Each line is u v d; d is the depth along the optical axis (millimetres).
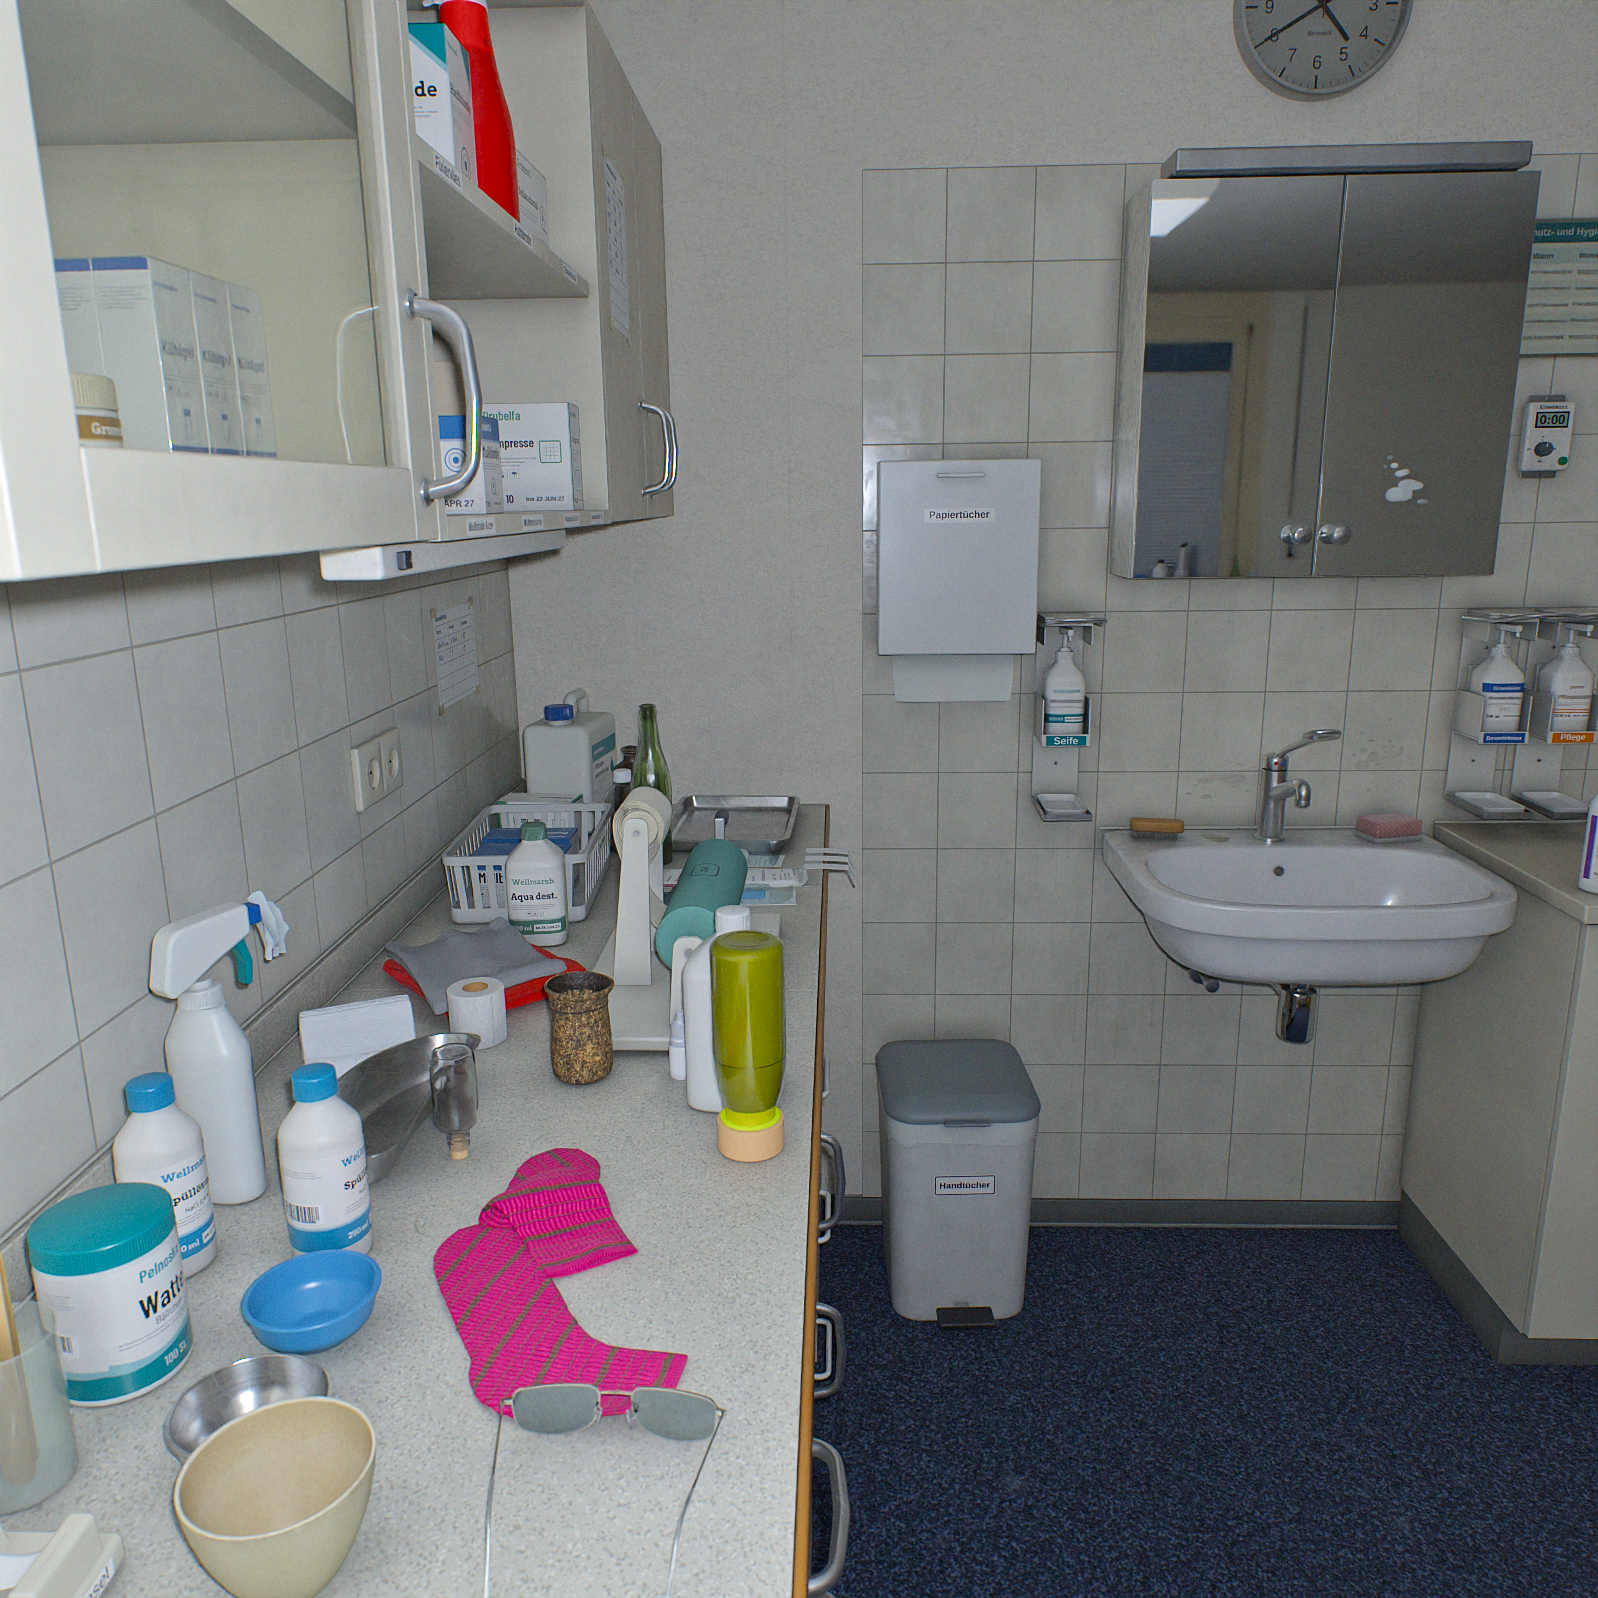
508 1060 1288
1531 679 2247
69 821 977
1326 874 2216
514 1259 941
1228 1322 2240
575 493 1497
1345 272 1945
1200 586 2233
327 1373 827
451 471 1132
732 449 2213
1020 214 2098
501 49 1479
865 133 2085
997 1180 2177
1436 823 2314
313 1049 1233
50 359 468
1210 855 2216
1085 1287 2345
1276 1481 1878
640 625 2293
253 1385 788
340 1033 1247
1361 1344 2178
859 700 2312
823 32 2051
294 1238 933
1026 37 2043
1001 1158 2165
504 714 2245
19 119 451
